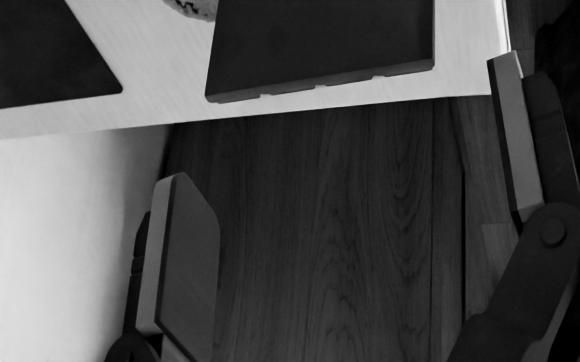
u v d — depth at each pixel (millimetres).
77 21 477
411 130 1450
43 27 481
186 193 198
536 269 143
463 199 1747
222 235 1439
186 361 182
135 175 1451
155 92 532
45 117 562
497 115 167
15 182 1096
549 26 1654
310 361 1296
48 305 1153
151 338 176
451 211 1553
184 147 1545
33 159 1143
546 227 146
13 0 463
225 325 1358
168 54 501
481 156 2048
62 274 1197
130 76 520
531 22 1658
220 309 1373
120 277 1371
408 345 1272
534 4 1617
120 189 1394
